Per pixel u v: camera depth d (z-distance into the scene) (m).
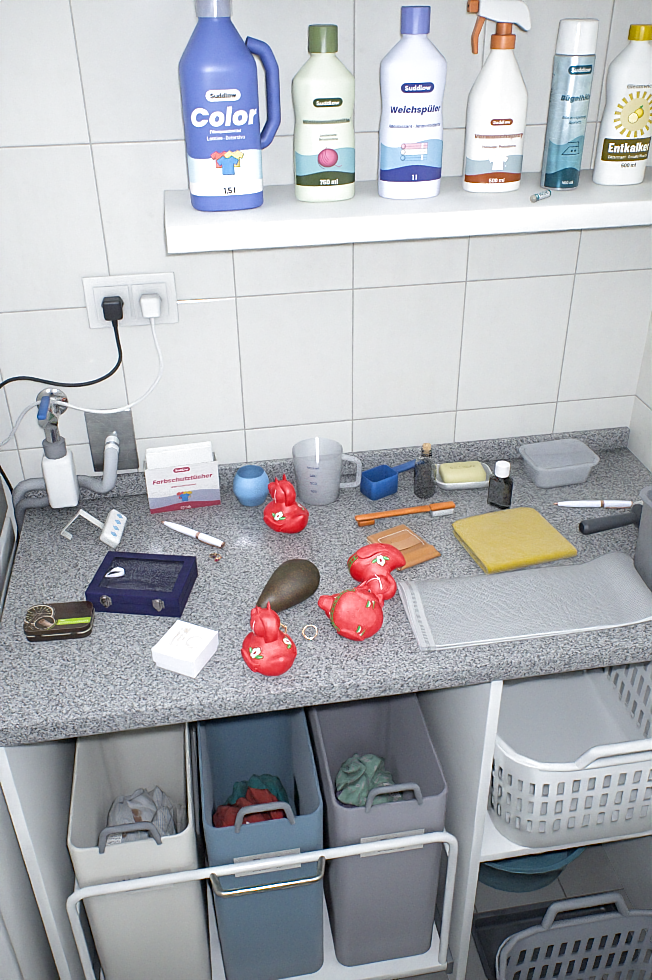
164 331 1.470
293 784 1.944
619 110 1.279
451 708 1.504
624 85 1.259
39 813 1.345
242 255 1.426
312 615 1.298
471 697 1.376
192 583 1.354
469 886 1.519
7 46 1.220
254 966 1.602
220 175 1.201
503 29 1.205
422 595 1.304
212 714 1.164
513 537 1.435
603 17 1.331
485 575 1.355
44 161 1.304
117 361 1.484
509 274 1.522
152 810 1.662
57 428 1.451
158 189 1.351
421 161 1.247
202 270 1.428
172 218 1.201
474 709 1.366
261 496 1.537
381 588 1.300
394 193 1.270
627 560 1.373
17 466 1.554
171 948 1.530
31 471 1.563
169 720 1.156
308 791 1.599
